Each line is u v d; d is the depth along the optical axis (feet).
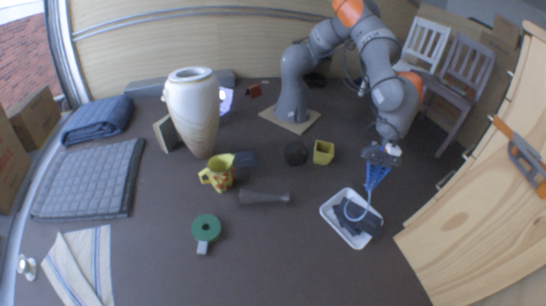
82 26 2.622
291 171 2.621
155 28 3.574
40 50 5.226
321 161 2.670
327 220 1.949
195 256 1.602
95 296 0.970
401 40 6.011
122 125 2.939
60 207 1.506
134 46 3.639
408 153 3.187
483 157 0.828
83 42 2.896
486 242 0.699
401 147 3.324
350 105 4.574
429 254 1.308
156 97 4.147
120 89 4.179
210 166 2.152
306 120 3.569
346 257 1.683
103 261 1.312
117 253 1.435
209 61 4.674
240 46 4.671
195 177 2.389
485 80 2.277
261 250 1.729
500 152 0.665
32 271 0.696
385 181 2.569
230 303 1.295
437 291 1.083
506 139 0.602
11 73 2.992
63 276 0.950
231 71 4.873
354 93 5.332
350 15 1.551
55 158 2.227
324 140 3.259
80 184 1.910
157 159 2.566
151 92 4.070
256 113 3.787
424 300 1.152
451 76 3.703
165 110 3.674
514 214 0.472
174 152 2.717
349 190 2.315
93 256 1.310
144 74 4.219
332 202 2.177
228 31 4.285
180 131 2.119
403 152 3.197
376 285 1.412
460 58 3.213
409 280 1.390
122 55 3.642
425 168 2.866
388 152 1.444
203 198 2.152
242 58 4.930
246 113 3.758
